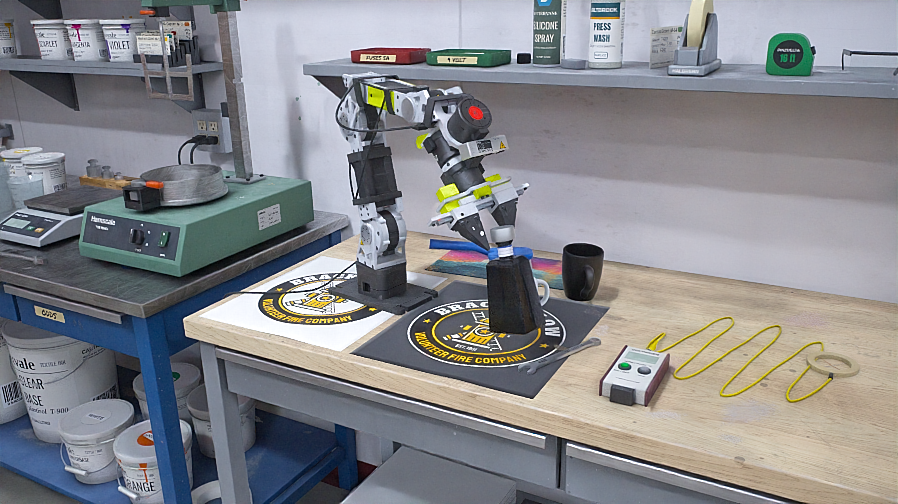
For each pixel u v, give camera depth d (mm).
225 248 1758
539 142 1800
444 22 1826
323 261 1827
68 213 1966
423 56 1700
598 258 1516
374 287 1563
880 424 1105
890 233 1495
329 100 2062
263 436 2375
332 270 1766
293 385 1468
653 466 1104
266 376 1498
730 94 1561
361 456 2421
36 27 2265
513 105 1804
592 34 1476
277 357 1422
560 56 1534
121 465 2011
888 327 1411
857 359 1295
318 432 2390
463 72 1544
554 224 1845
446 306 1551
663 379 1245
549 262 1779
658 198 1700
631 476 1157
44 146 2743
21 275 1731
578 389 1220
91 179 2490
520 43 1749
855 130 1471
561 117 1754
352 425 1421
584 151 1752
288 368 1420
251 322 1497
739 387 1215
